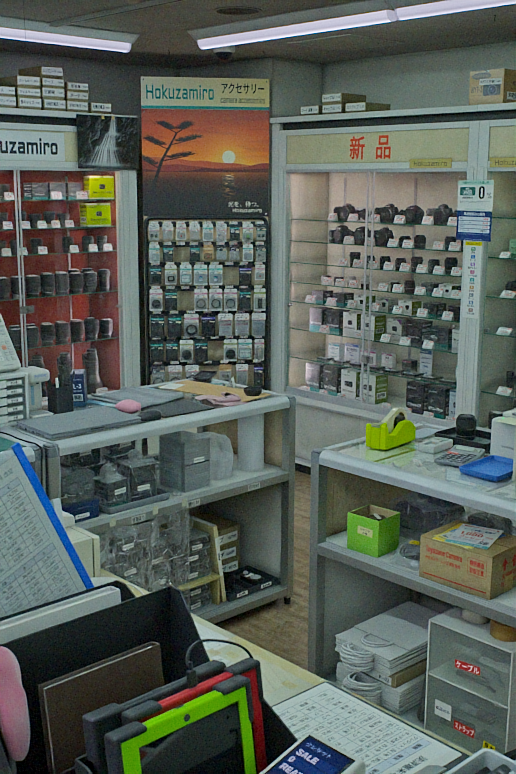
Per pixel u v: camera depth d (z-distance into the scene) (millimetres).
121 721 1115
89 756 1101
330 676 3430
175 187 5880
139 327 6597
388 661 3166
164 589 1338
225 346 6001
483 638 2885
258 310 5986
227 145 5869
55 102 5390
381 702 3231
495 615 2776
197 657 1321
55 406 3696
